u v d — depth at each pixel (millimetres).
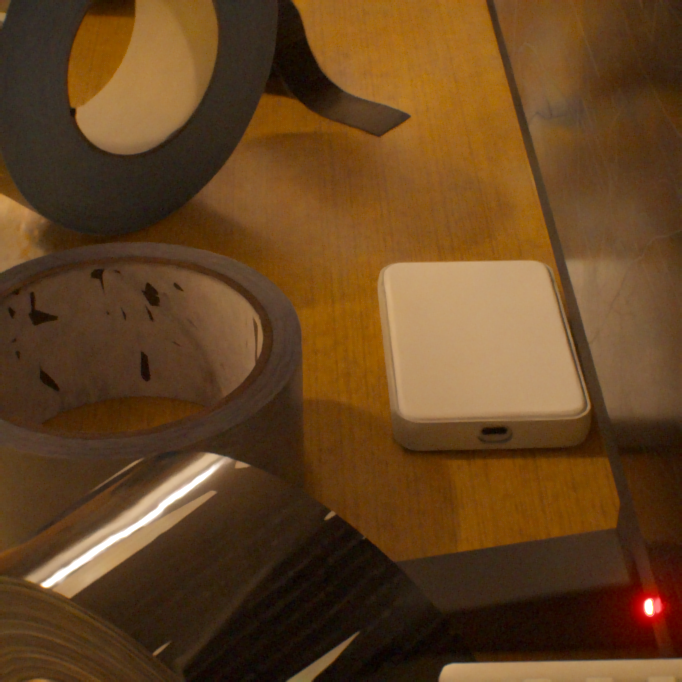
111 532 291
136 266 506
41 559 288
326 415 529
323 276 601
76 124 578
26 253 614
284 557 282
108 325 518
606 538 436
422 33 787
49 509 435
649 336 355
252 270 500
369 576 283
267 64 644
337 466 507
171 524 290
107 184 603
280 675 265
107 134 622
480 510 490
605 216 404
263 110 717
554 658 438
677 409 330
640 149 362
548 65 492
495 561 437
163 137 619
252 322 487
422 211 642
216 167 647
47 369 516
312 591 278
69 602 275
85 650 279
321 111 714
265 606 273
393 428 514
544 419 506
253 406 442
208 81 622
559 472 505
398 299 561
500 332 544
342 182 662
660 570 348
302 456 488
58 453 424
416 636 280
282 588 277
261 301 486
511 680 212
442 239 624
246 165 674
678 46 324
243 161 677
